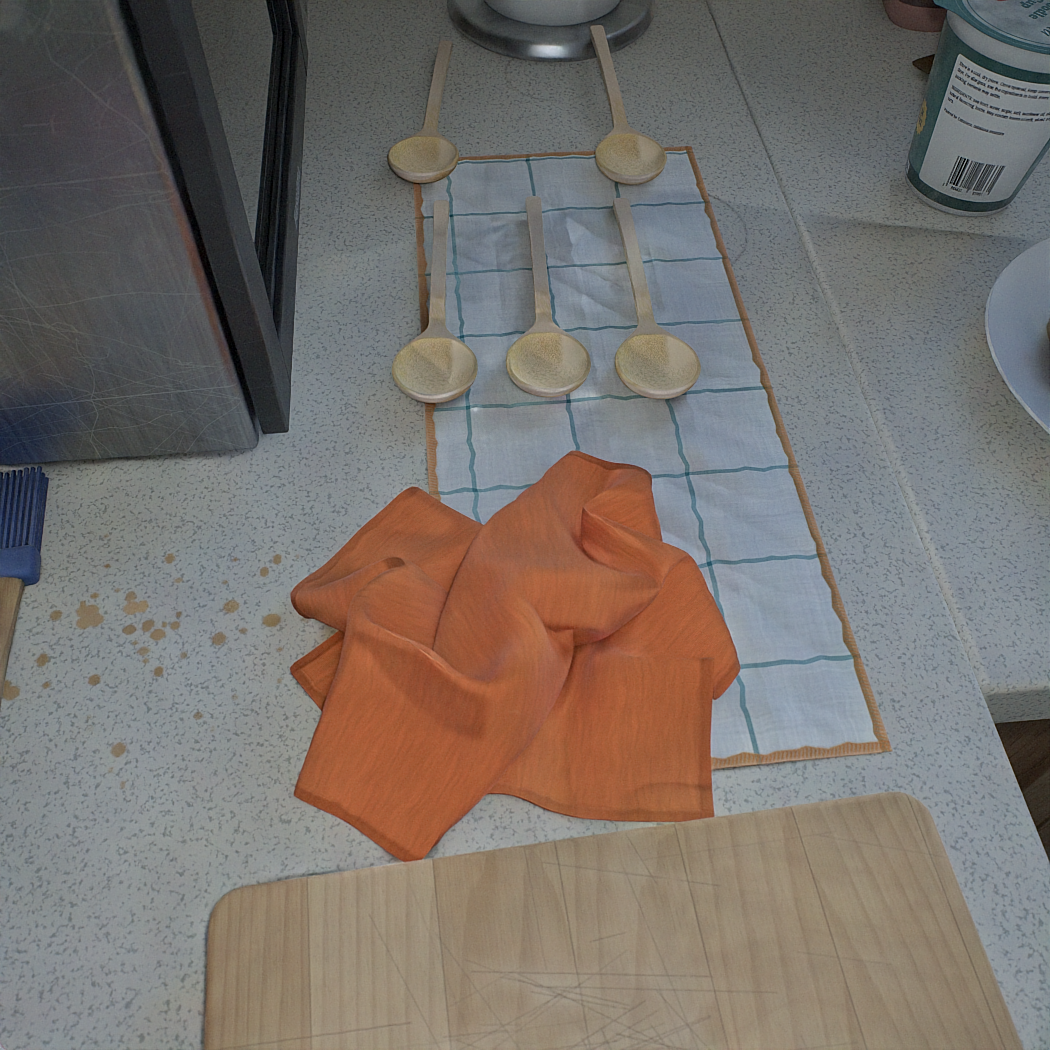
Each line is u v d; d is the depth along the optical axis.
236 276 0.369
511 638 0.369
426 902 0.327
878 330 0.517
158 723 0.387
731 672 0.393
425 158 0.591
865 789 0.374
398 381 0.472
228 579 0.425
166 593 0.421
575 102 0.636
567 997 0.311
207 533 0.439
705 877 0.333
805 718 0.390
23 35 0.287
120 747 0.380
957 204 0.564
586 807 0.367
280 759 0.379
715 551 0.435
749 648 0.407
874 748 0.383
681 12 0.702
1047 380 0.485
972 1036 0.306
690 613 0.404
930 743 0.385
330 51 0.668
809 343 0.511
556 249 0.550
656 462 0.464
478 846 0.360
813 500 0.453
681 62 0.664
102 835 0.361
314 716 0.389
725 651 0.396
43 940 0.340
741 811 0.369
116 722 0.387
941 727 0.389
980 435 0.476
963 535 0.442
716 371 0.497
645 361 0.495
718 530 0.441
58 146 0.316
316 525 0.442
